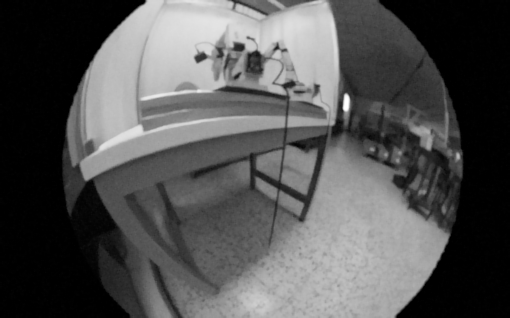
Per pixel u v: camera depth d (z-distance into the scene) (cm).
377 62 231.7
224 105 16.9
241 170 158.3
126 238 31.7
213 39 49.1
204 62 55.1
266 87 21.4
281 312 28.8
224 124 16.3
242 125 18.5
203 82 61.9
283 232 78.5
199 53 28.4
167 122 11.5
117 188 7.7
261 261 58.3
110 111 11.2
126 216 8.9
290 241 71.5
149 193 96.9
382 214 80.6
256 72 17.3
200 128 14.0
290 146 266.5
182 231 69.2
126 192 8.9
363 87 635.9
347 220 83.5
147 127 9.7
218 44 27.1
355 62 338.2
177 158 13.8
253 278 48.0
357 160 218.1
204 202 100.5
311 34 42.9
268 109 22.7
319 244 67.3
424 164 196.7
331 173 160.7
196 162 16.1
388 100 609.0
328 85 52.4
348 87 643.9
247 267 54.2
